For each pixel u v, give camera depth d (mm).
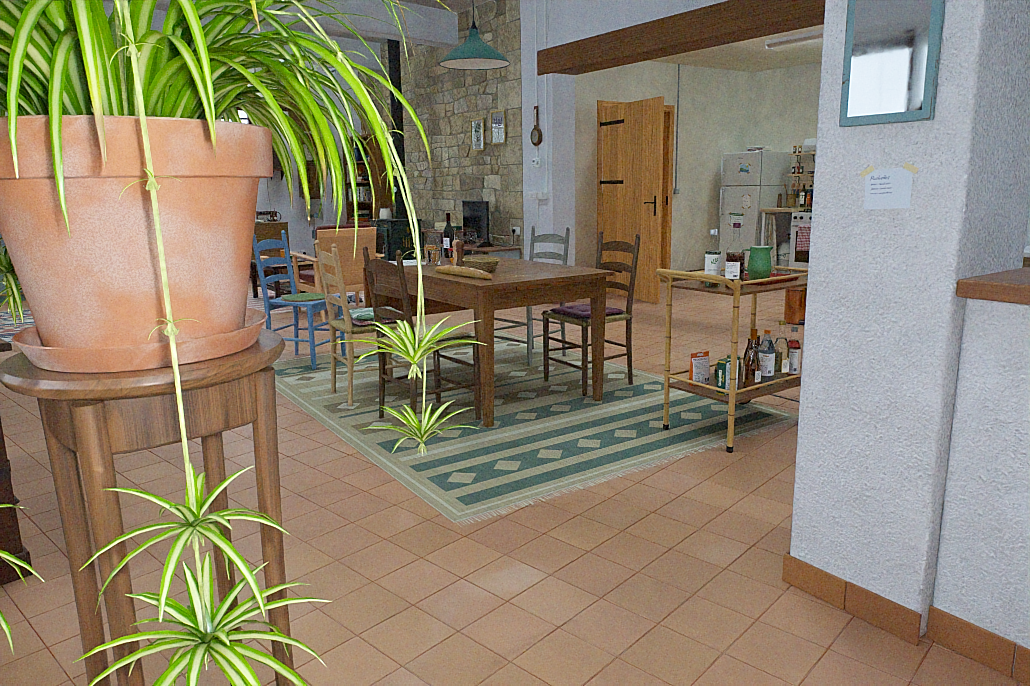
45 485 3113
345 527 2681
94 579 889
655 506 2811
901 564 1956
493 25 7824
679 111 8764
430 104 9171
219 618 590
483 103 8186
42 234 682
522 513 2770
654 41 5982
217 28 708
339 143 10793
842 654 1918
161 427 746
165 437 750
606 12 6412
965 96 1681
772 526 2632
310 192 10513
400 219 9289
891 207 1849
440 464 3264
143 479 3160
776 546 2487
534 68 7341
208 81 518
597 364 4123
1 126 637
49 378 699
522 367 4977
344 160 10835
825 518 2129
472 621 2089
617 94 8167
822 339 2061
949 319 1781
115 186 672
